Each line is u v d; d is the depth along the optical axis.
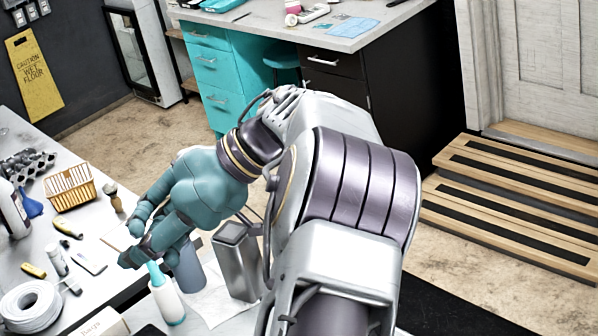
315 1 3.203
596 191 2.583
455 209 2.848
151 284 1.418
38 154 2.242
